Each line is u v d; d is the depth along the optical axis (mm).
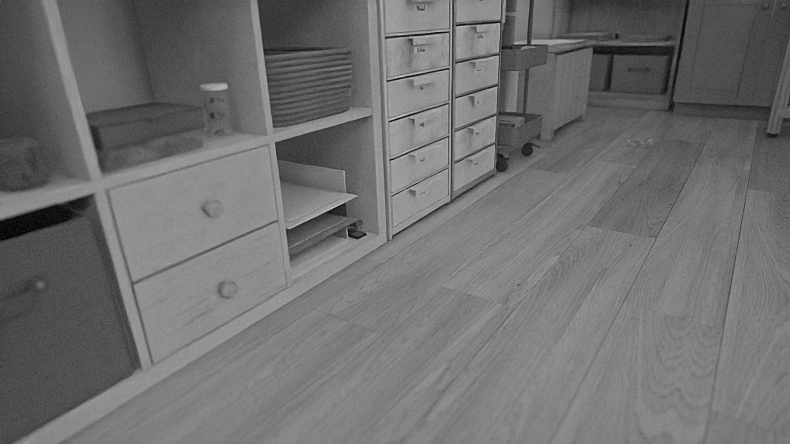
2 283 700
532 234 1484
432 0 1368
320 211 1237
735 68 2756
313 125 1132
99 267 806
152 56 1163
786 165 2024
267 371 946
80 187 755
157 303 896
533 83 2473
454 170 1724
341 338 1036
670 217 1569
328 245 1336
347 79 1219
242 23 964
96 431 821
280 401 871
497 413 828
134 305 863
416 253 1392
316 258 1282
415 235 1507
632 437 773
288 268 1156
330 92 1180
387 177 1402
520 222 1571
